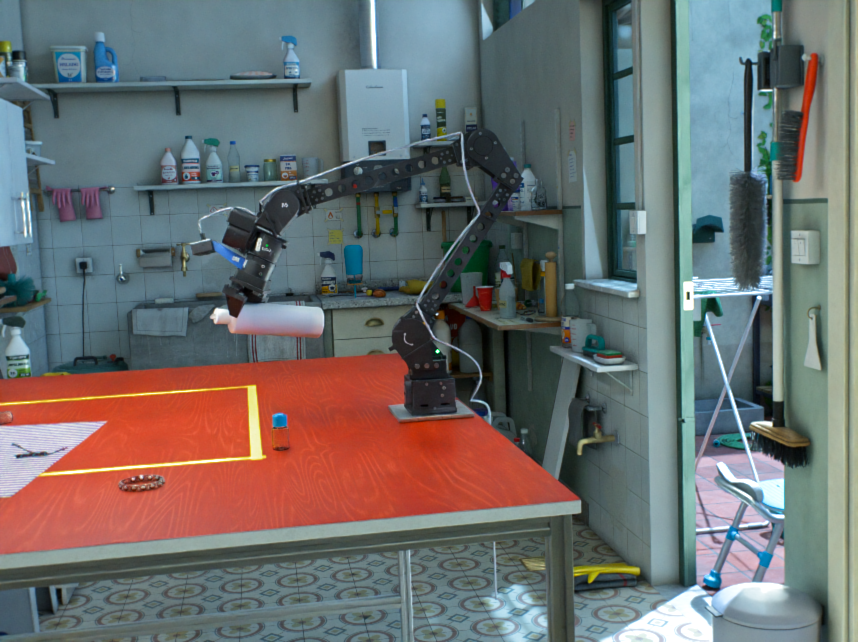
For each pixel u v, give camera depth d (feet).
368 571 12.618
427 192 18.986
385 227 18.921
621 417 12.456
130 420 6.987
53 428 6.794
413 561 12.911
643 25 11.123
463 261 6.678
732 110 19.800
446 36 18.764
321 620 11.161
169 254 18.268
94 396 8.007
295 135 18.494
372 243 18.911
